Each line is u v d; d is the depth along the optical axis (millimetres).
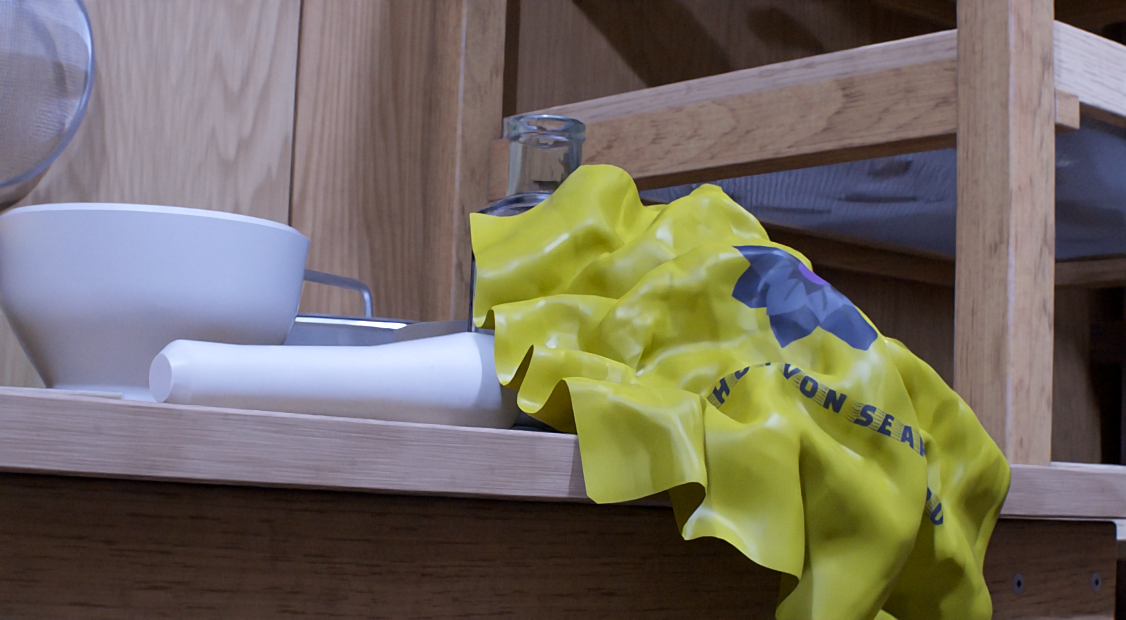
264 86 1251
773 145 1108
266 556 546
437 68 1328
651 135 1190
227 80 1233
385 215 1309
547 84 1404
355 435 543
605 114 1251
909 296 1655
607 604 627
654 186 1221
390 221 1311
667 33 1483
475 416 673
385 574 572
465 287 1301
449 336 679
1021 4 952
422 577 580
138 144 1190
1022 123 947
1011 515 735
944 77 1012
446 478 563
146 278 710
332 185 1282
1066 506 758
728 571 662
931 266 1653
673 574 646
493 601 597
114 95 1180
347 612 562
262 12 1252
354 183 1293
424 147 1332
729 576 662
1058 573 787
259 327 742
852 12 1624
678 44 1490
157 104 1199
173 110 1207
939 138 1020
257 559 544
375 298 1301
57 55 1155
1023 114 948
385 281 1306
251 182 1242
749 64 1540
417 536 580
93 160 1169
